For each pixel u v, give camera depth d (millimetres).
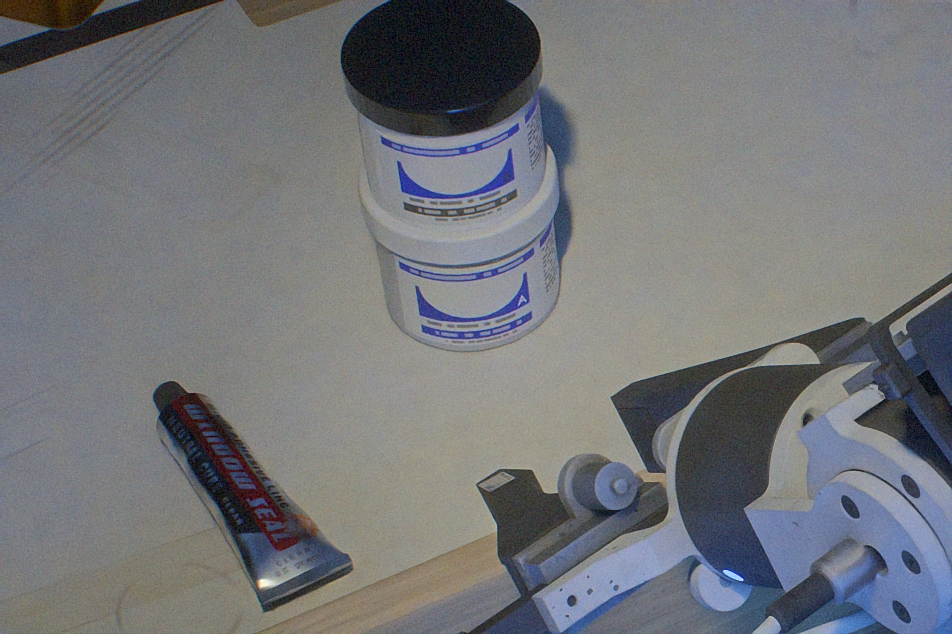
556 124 1167
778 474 635
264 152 1152
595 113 1172
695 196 1137
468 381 1061
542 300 1074
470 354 1071
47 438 1037
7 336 1075
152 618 978
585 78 1188
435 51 1002
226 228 1119
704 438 666
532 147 1023
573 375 1064
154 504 1015
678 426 679
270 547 980
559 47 1203
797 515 616
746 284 1101
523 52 1003
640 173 1146
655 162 1151
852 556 599
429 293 1049
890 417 594
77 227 1118
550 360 1070
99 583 989
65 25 1204
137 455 1032
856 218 1129
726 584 690
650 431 776
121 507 1014
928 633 599
